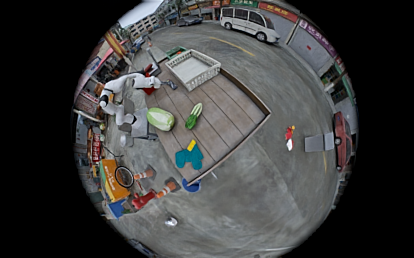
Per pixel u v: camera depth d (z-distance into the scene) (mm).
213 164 532
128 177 1106
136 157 1240
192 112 561
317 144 774
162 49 2283
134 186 1061
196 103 633
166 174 1180
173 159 543
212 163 534
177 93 664
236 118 598
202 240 697
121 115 478
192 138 574
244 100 630
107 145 1289
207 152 551
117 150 1267
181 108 628
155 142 1312
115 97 1813
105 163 515
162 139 577
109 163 636
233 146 555
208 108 620
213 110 616
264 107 554
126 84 1889
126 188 733
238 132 575
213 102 631
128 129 1261
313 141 906
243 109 613
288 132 1265
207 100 636
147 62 2085
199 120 602
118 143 1316
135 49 2467
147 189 1074
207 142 566
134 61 2535
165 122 483
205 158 542
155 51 2346
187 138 575
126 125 1148
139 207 501
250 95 605
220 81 678
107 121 1499
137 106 1527
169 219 812
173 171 1195
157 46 2587
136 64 2279
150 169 1168
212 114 609
